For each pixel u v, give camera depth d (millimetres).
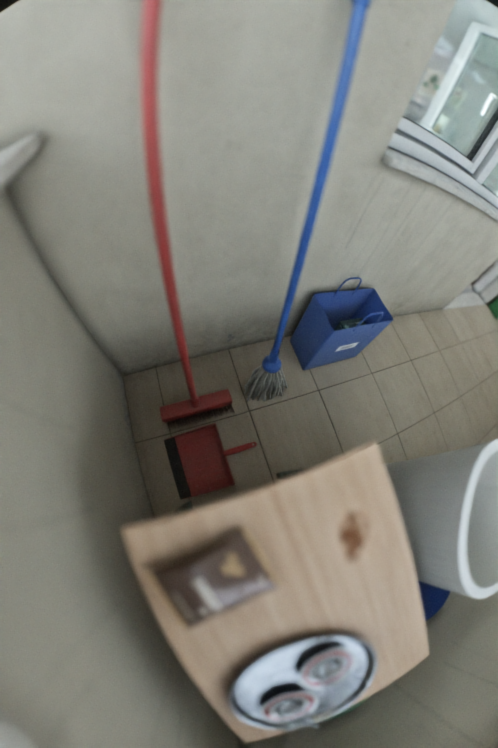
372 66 163
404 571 323
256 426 1019
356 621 282
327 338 879
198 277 653
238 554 295
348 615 287
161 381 1027
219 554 290
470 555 451
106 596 299
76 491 375
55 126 163
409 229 661
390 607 294
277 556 318
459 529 325
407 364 1266
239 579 278
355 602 297
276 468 969
